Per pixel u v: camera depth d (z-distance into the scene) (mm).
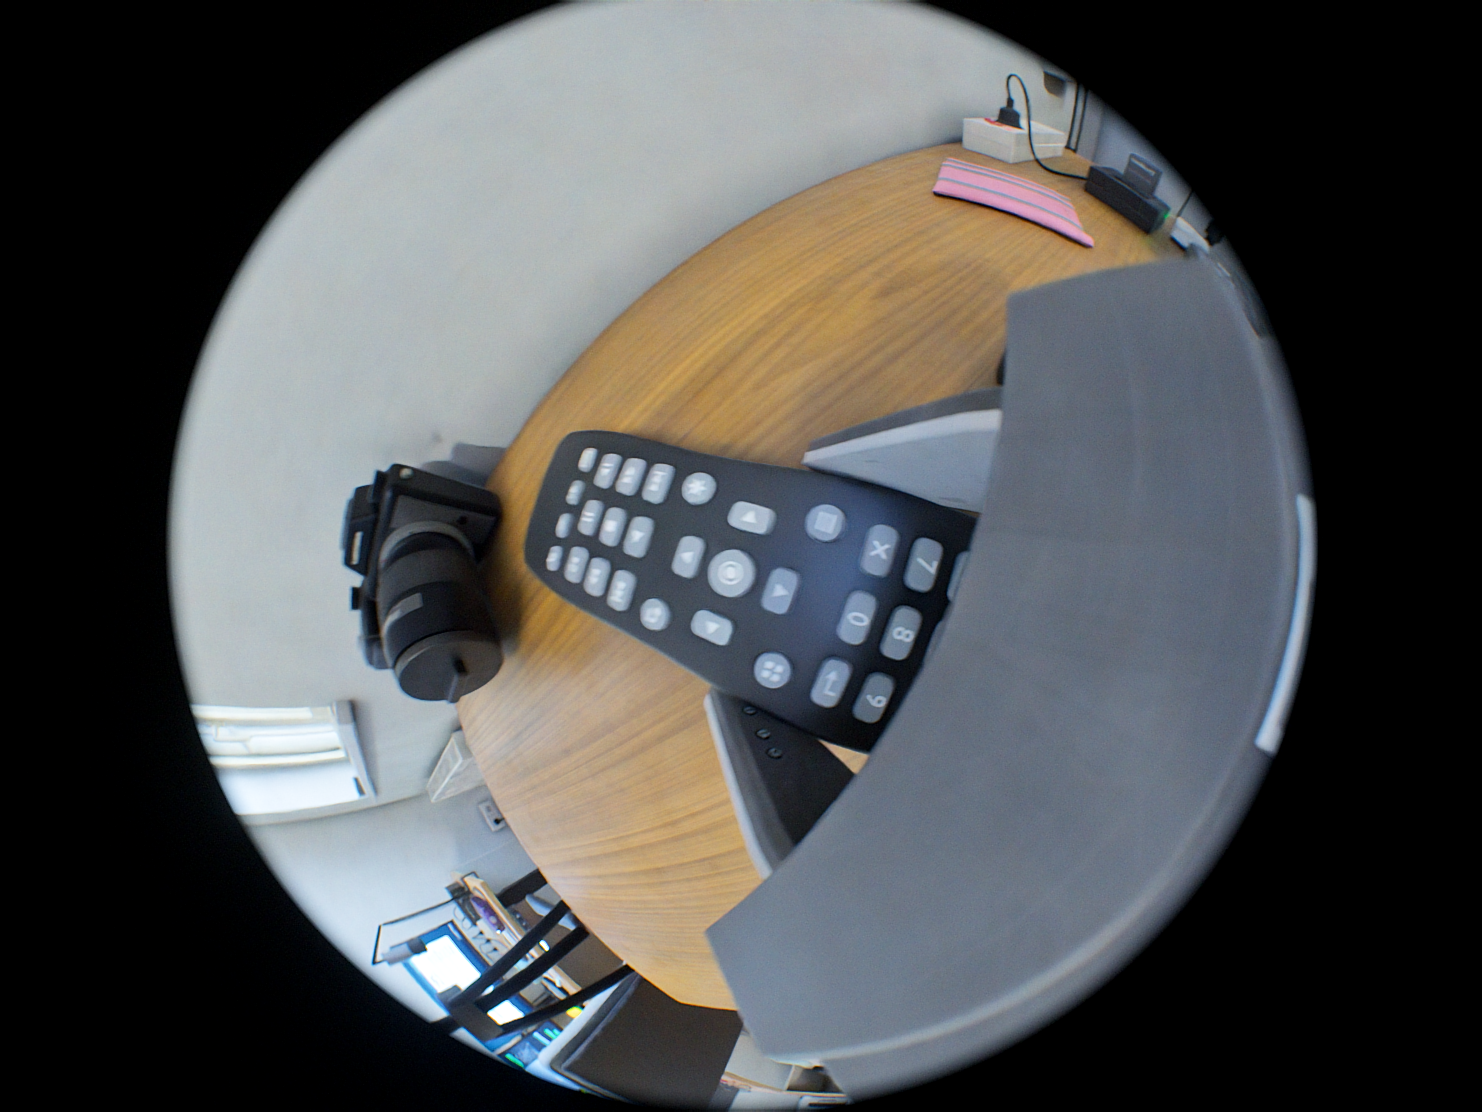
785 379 111
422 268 64
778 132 90
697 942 80
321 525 93
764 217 137
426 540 112
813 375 107
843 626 65
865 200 113
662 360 137
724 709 70
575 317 155
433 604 95
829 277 112
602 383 151
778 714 68
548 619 138
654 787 105
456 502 134
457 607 105
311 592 99
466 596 115
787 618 71
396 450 124
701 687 105
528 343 148
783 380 111
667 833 99
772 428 110
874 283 104
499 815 910
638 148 76
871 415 98
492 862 679
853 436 59
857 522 68
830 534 69
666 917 89
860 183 117
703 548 81
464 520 140
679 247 152
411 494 106
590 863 111
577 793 119
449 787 498
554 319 147
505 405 170
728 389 120
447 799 763
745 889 82
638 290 166
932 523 62
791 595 70
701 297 137
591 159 70
